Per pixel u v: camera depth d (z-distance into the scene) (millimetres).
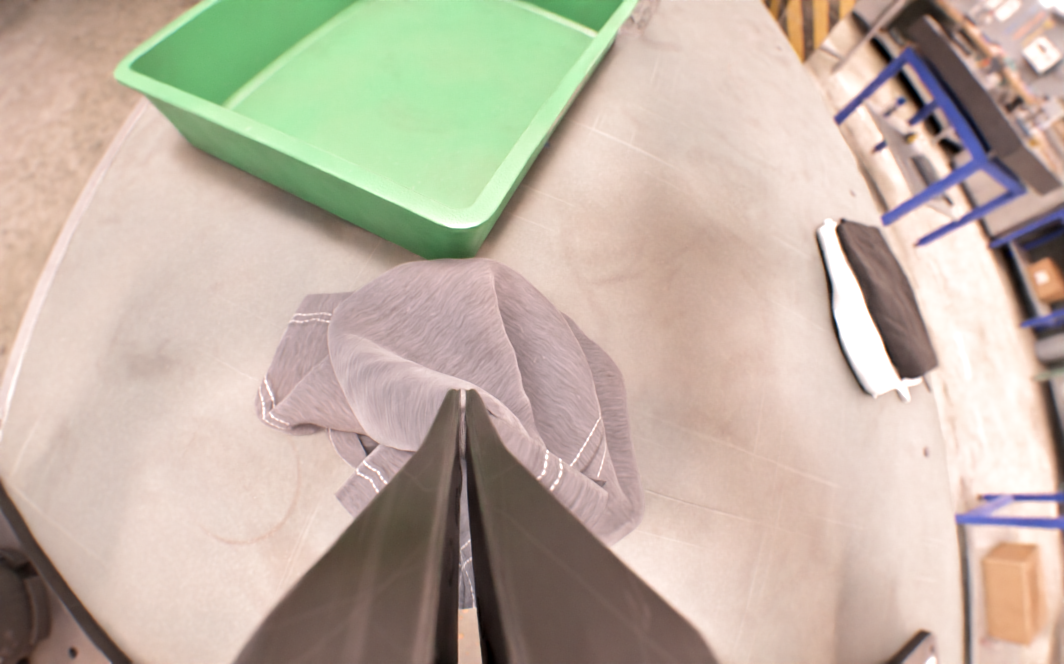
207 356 176
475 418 78
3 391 134
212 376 174
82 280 169
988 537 1008
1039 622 736
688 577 187
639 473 204
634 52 350
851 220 335
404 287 186
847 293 269
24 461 128
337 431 172
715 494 207
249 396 175
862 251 303
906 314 273
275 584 147
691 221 277
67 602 108
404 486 55
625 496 169
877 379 243
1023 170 1004
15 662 80
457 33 296
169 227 194
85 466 139
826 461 230
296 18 238
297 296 199
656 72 344
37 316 154
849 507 222
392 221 184
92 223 182
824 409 245
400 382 118
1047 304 1927
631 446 195
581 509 87
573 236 249
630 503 168
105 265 176
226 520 152
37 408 139
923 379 258
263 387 169
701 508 203
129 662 111
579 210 258
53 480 131
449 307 177
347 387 141
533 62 300
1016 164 988
